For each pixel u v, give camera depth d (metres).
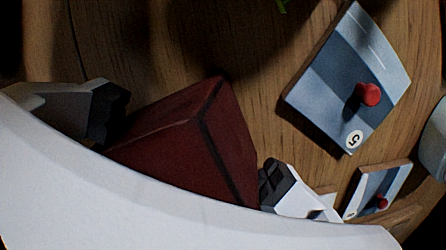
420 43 0.052
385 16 0.053
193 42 0.076
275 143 0.099
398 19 0.051
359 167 0.099
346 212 0.114
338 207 0.125
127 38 0.076
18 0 0.052
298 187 0.069
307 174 0.108
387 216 0.127
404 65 0.062
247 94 0.086
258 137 0.098
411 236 1.018
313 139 0.094
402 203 0.120
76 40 0.079
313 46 0.070
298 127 0.092
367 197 0.104
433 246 0.887
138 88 0.091
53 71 0.089
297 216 0.067
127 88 0.092
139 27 0.073
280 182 0.069
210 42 0.075
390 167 0.089
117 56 0.082
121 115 0.059
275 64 0.077
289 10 0.063
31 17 0.064
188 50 0.078
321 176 0.108
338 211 0.128
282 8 0.056
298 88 0.072
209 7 0.067
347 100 0.071
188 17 0.070
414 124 0.077
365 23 0.052
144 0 0.066
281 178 0.069
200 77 0.085
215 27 0.071
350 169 0.103
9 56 0.082
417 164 0.093
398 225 0.121
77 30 0.073
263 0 0.063
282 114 0.089
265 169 0.083
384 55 0.056
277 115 0.090
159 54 0.080
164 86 0.089
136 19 0.071
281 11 0.057
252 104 0.089
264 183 0.080
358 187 0.099
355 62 0.062
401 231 0.133
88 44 0.078
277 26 0.068
